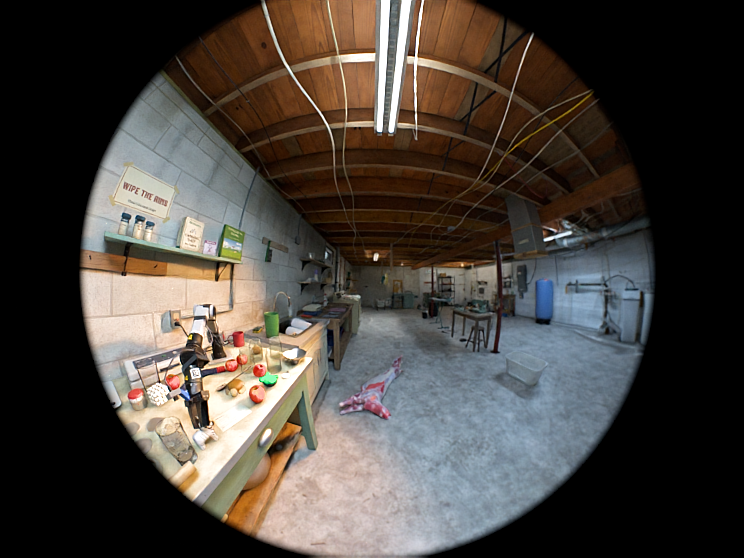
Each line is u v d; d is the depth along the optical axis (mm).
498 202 1415
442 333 3274
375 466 474
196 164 380
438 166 1031
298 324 1353
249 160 884
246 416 244
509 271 4393
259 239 1128
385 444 666
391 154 1049
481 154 888
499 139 628
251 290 1036
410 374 1698
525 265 3580
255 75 267
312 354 1154
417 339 3031
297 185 1480
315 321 1514
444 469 370
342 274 5358
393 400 1207
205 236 570
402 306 7485
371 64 349
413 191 1435
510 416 584
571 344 994
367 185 1452
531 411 502
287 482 265
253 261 1064
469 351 2106
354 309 3500
